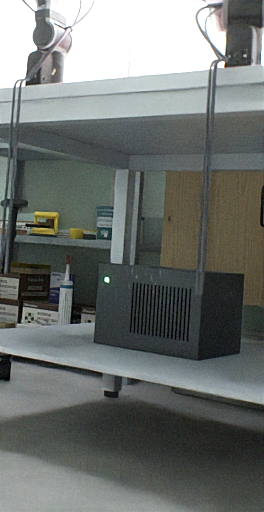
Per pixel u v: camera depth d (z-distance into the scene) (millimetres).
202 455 1769
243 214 2346
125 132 1958
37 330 2020
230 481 1582
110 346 1804
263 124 1694
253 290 2302
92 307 2911
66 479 1507
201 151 2207
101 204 3199
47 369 2807
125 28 2496
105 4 2396
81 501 1385
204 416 2199
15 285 3066
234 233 2357
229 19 1391
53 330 2049
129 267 1803
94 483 1496
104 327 1828
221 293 1767
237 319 1844
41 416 2037
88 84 1517
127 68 2481
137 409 2223
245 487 1549
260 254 2301
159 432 1960
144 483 1521
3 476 1496
